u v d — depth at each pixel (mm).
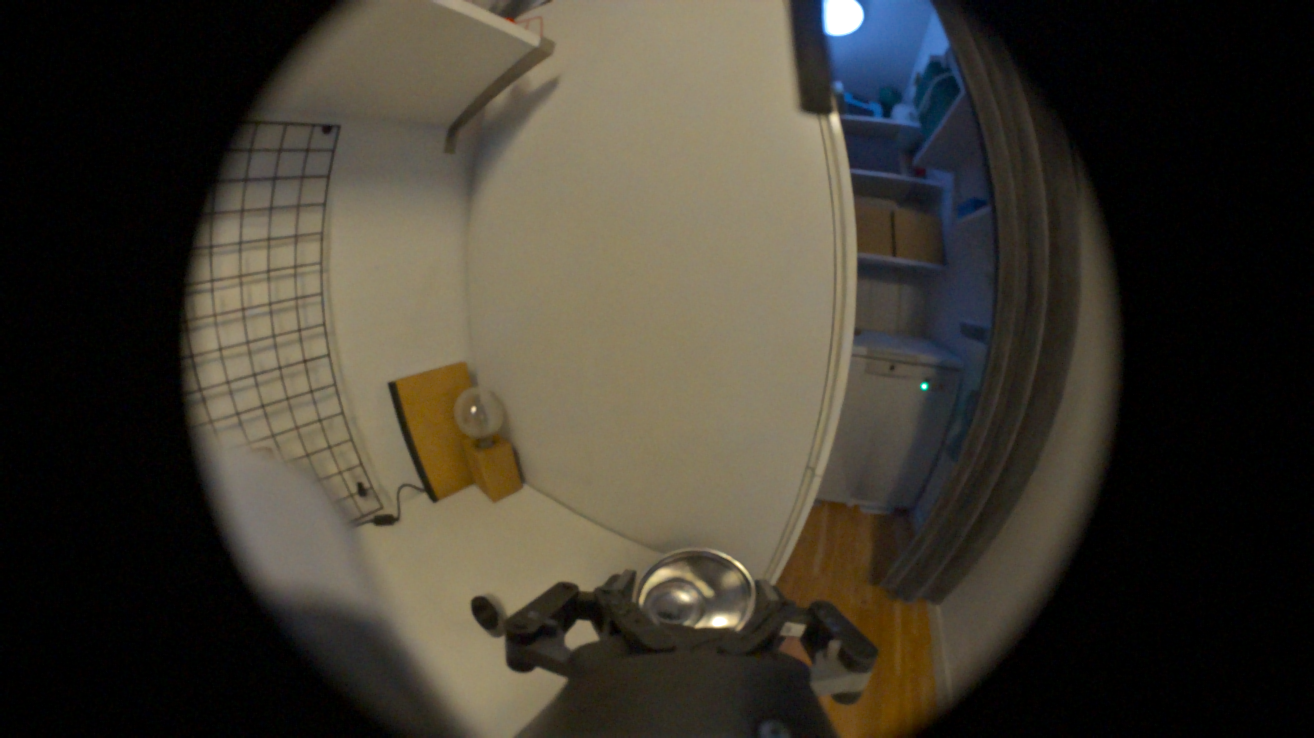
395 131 282
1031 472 224
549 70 315
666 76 237
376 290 348
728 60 198
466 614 212
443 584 246
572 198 337
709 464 313
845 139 1061
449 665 131
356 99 167
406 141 311
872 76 847
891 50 575
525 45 216
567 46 287
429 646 143
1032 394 250
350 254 288
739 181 237
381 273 351
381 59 127
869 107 955
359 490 290
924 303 1302
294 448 201
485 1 246
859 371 1043
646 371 330
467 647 164
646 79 249
